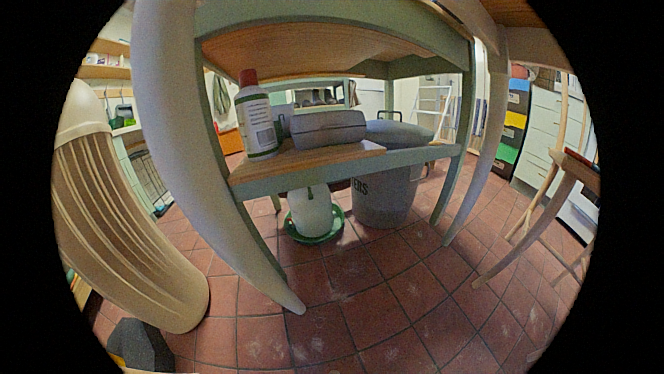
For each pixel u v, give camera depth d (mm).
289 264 436
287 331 245
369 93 2067
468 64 178
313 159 213
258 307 298
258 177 200
